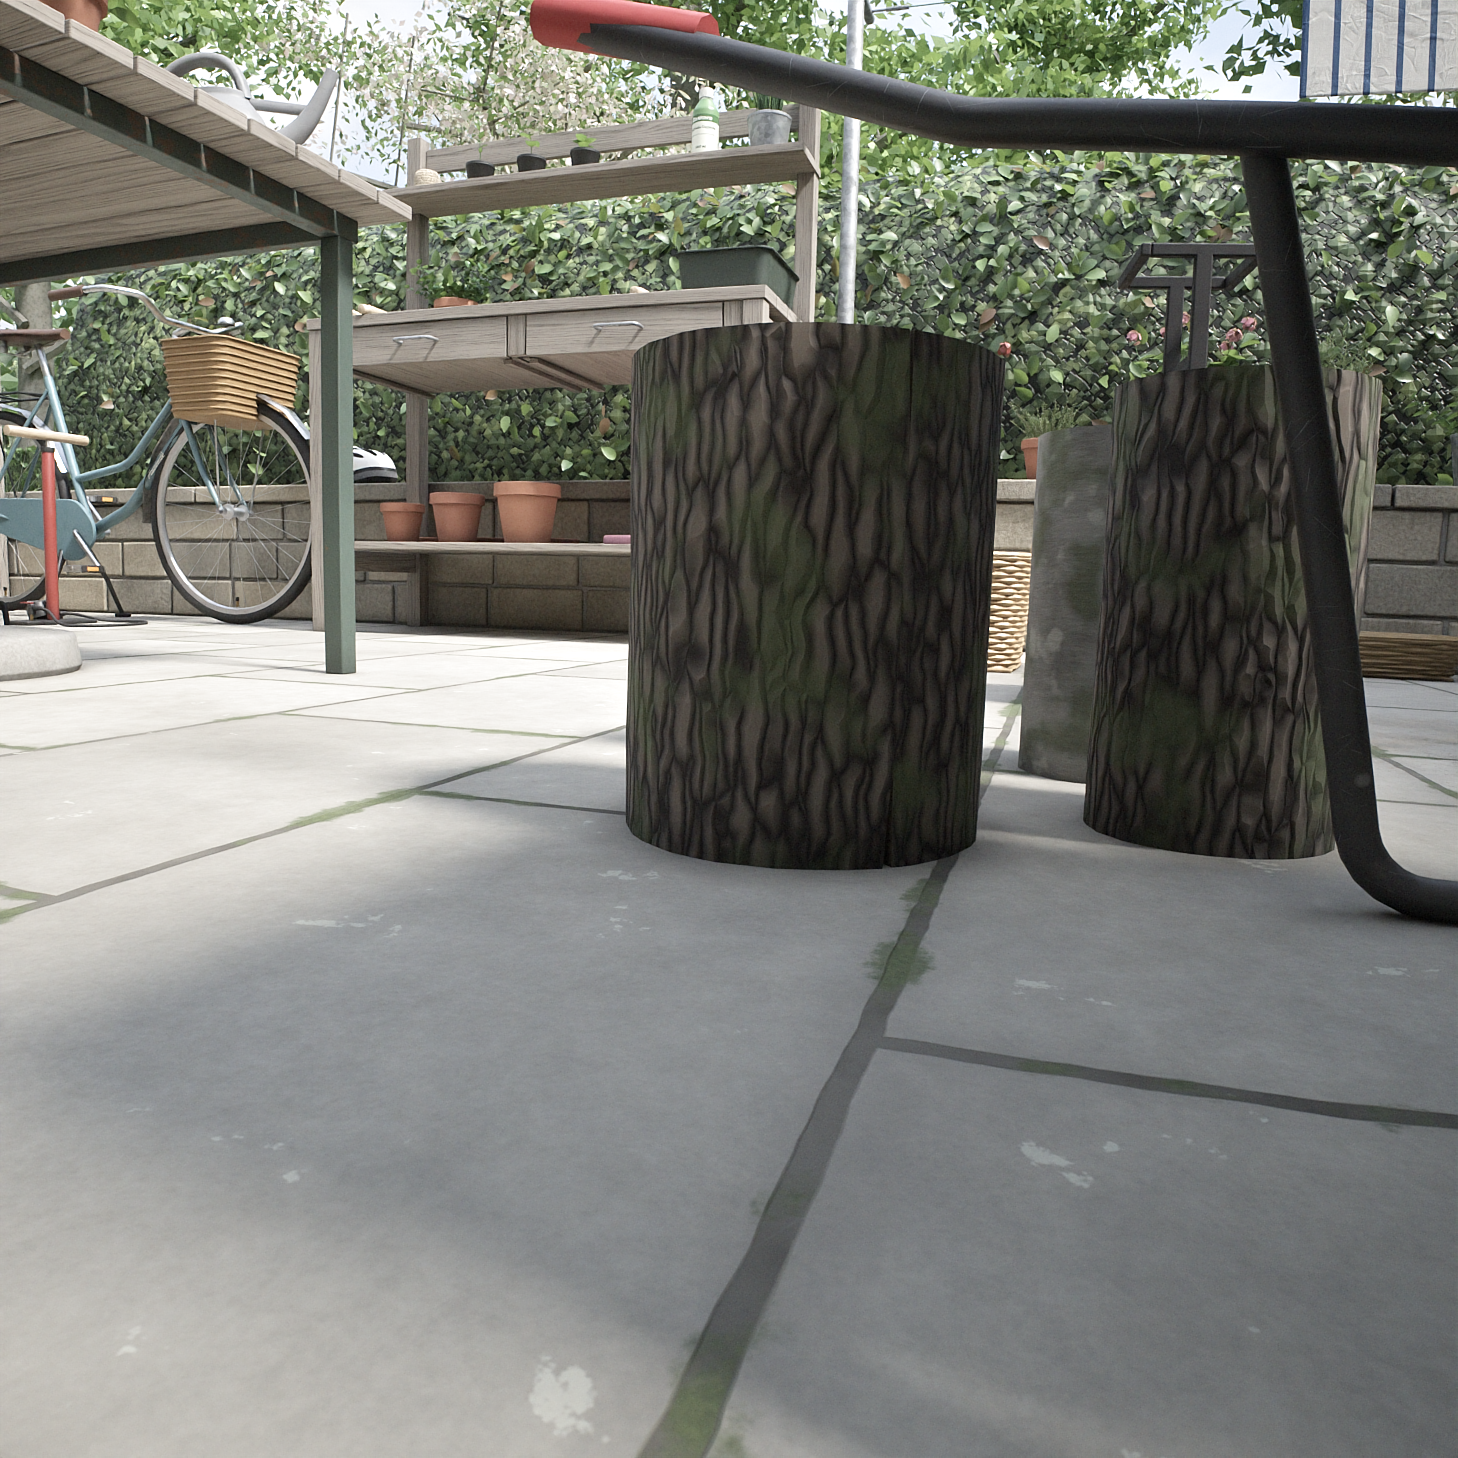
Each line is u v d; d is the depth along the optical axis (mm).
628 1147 292
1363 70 2264
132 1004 374
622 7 634
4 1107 296
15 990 381
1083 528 857
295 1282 228
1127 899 545
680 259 2512
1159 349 3087
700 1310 225
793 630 569
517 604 3246
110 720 1083
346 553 1633
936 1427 193
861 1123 309
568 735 1069
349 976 410
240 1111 302
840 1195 271
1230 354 2629
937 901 534
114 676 1533
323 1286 228
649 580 618
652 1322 221
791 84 588
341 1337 212
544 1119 306
